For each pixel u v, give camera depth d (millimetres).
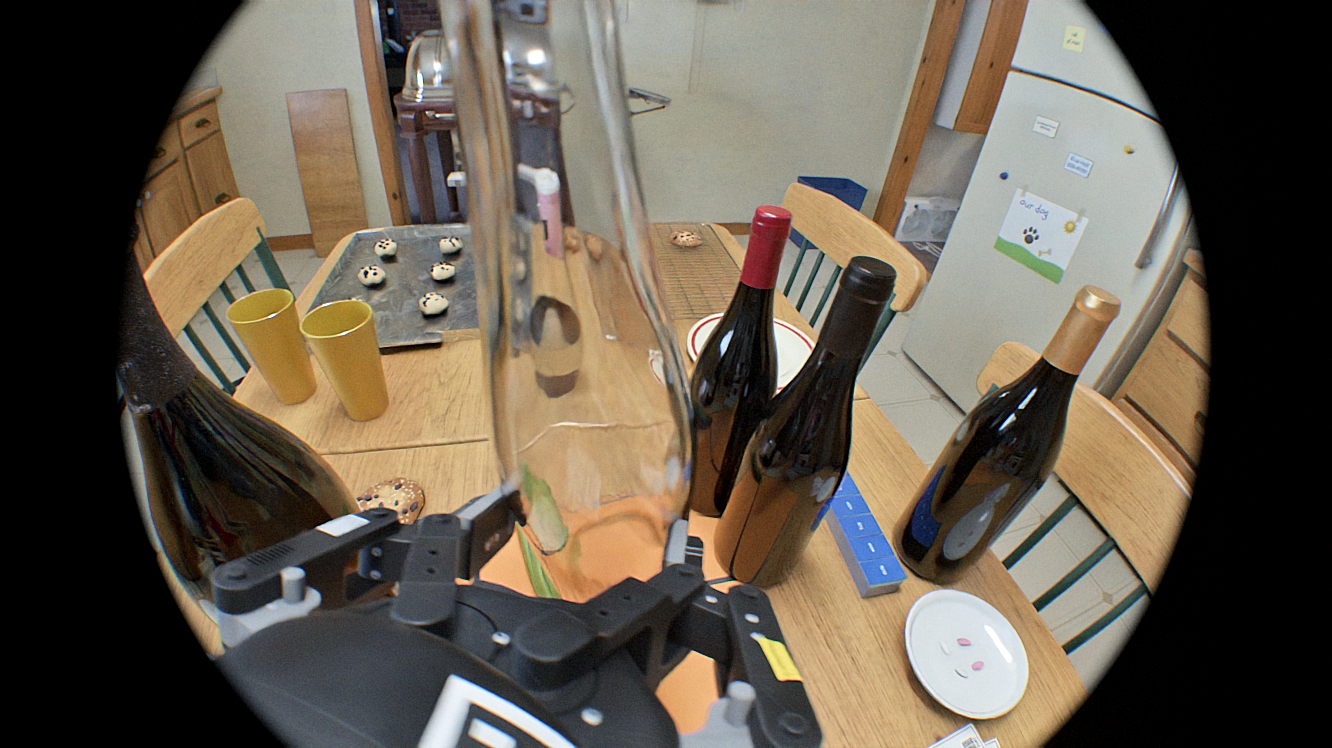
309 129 2101
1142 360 1173
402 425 532
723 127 2652
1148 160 1006
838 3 2367
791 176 2927
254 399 538
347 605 121
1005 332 1539
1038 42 1265
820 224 850
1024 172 1404
